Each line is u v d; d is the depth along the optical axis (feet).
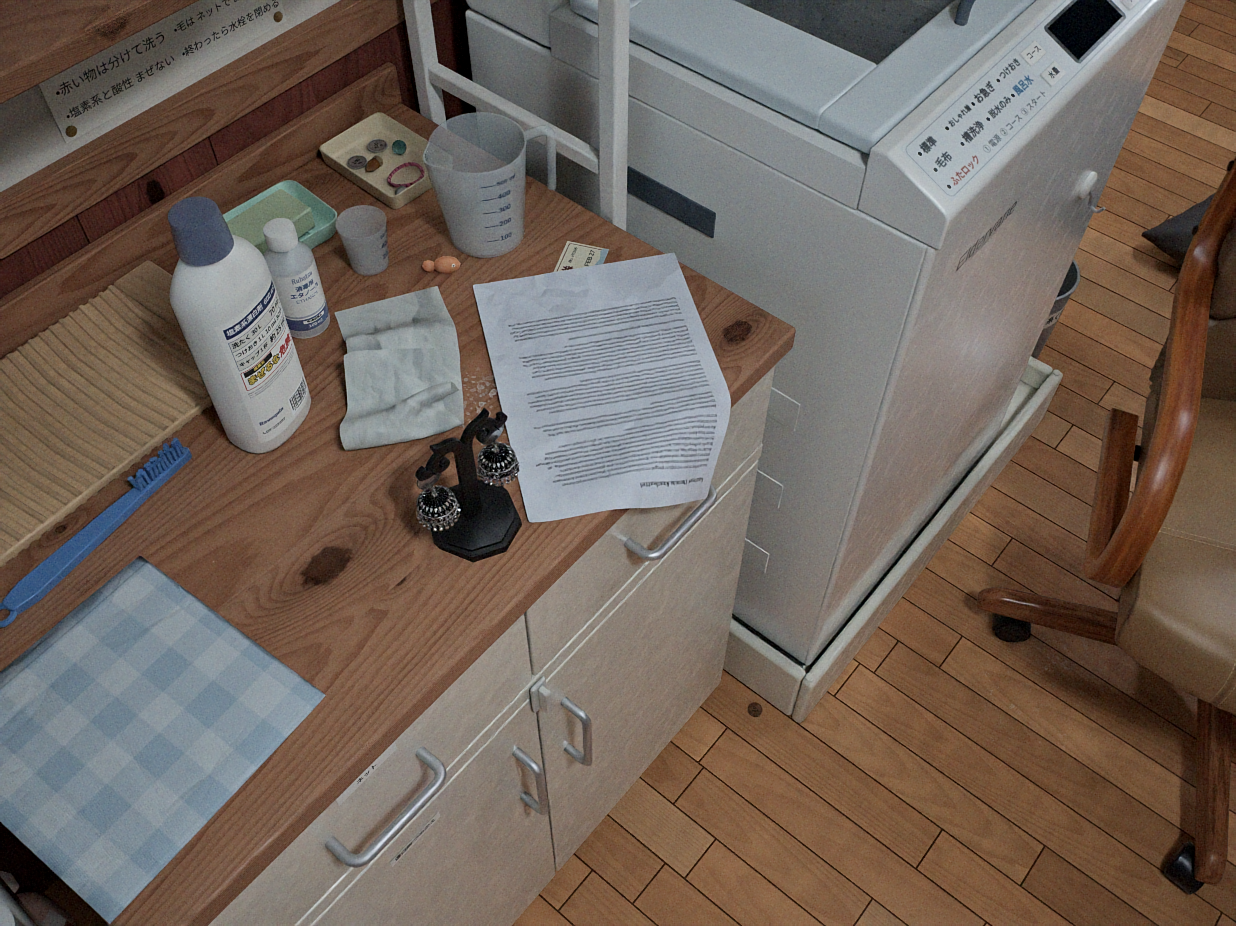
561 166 4.356
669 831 5.493
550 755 4.126
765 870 5.384
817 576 4.991
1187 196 8.285
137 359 3.514
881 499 4.776
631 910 5.273
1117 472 5.140
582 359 3.574
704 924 5.237
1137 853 5.438
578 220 3.964
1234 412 5.123
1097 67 3.742
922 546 5.951
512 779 3.932
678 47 3.636
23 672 2.914
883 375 3.897
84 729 2.819
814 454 4.443
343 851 2.982
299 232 3.847
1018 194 3.842
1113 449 5.223
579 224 3.952
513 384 3.504
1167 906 5.290
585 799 4.836
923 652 6.072
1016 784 5.638
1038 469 6.801
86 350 3.535
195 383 3.457
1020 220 4.069
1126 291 7.700
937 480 5.639
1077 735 5.794
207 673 2.912
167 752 2.784
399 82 4.363
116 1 2.599
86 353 3.528
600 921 5.244
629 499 3.266
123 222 3.716
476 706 3.320
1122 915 5.266
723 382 3.516
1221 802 5.216
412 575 3.103
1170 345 4.705
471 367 3.555
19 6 2.586
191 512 3.225
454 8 4.384
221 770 2.755
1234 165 4.664
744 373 3.544
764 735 5.789
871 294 3.692
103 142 3.488
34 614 3.028
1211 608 4.445
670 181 3.995
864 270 3.646
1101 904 5.296
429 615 3.029
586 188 4.339
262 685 2.892
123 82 3.472
